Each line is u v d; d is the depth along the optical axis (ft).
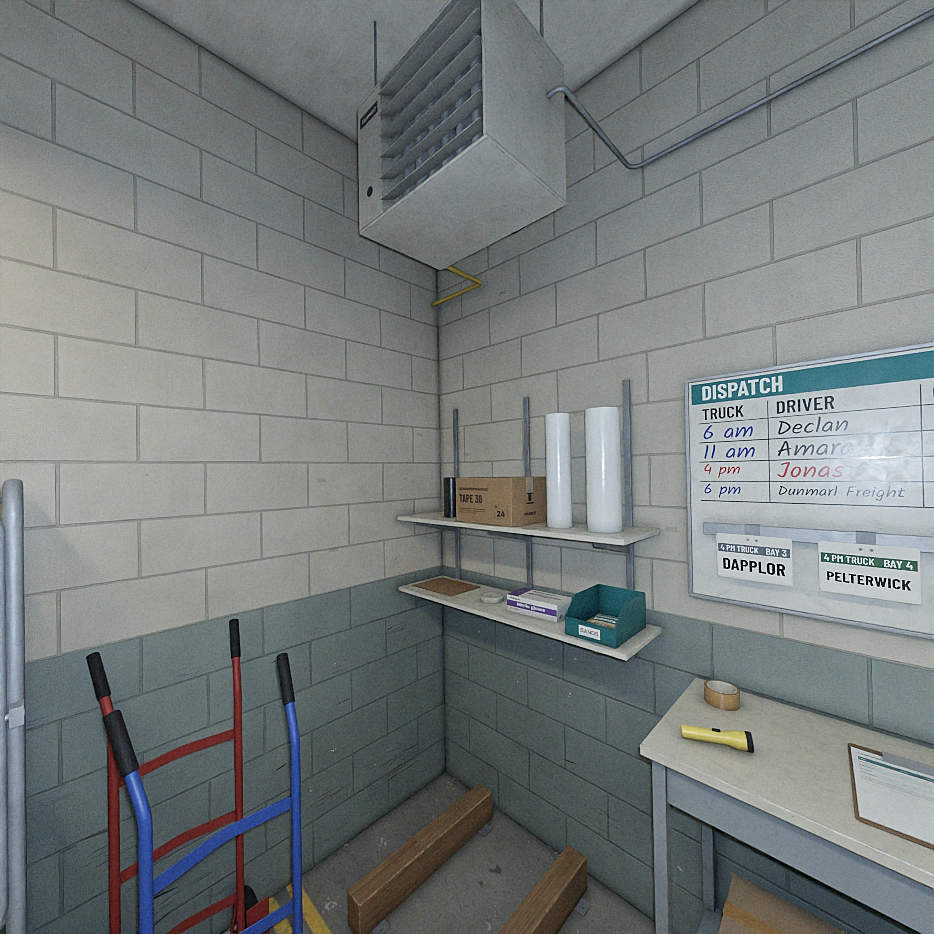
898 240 3.725
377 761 6.880
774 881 4.389
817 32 4.102
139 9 4.796
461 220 4.741
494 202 4.434
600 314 5.705
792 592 4.215
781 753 3.545
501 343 6.928
